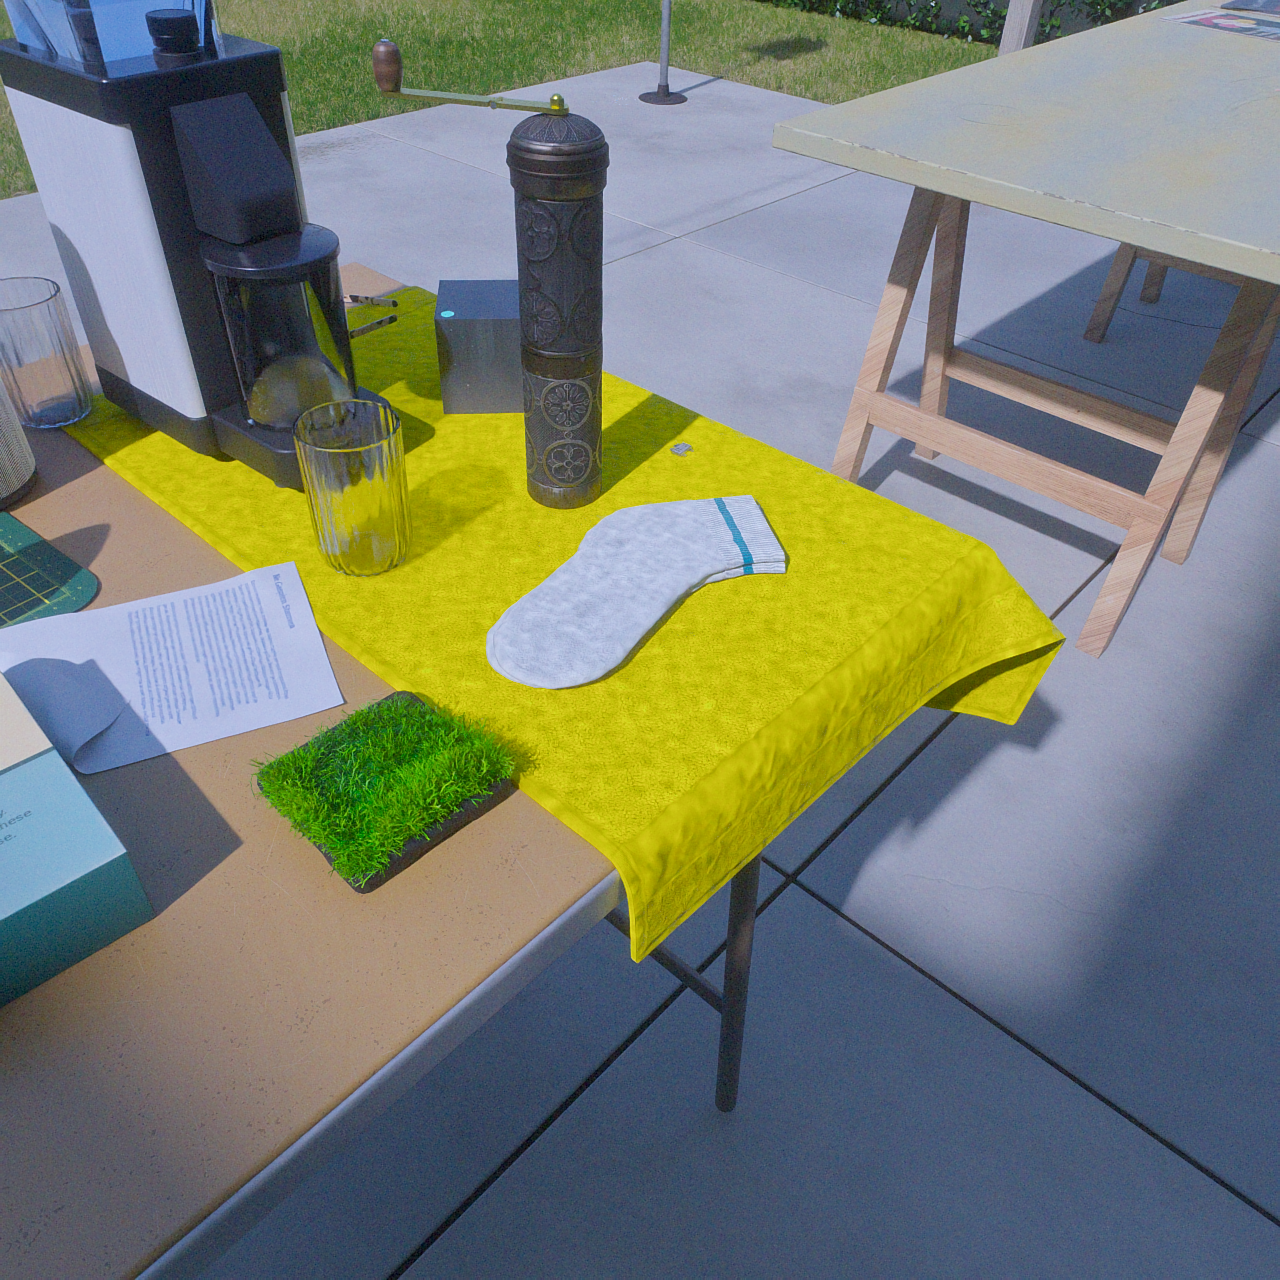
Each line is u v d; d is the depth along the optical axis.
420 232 3.281
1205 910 1.408
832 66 5.150
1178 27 2.229
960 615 0.728
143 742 0.582
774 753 0.600
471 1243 1.069
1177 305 3.003
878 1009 1.283
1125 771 1.600
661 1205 1.102
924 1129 1.172
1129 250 2.679
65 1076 0.437
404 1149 1.139
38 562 0.703
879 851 1.469
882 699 0.679
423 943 0.491
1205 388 1.580
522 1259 1.059
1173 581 1.979
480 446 0.832
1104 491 1.712
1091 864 1.462
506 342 0.834
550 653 0.624
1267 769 1.611
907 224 1.811
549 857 0.531
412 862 0.524
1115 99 1.726
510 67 4.810
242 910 0.502
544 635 0.637
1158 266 2.929
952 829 1.503
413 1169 1.123
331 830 0.513
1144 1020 1.282
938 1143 1.160
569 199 0.625
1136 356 2.734
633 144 4.084
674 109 4.503
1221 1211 1.114
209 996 0.467
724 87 4.827
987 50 5.431
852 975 1.318
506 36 5.472
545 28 5.685
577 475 0.750
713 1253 1.069
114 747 0.579
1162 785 1.580
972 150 1.474
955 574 0.722
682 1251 1.069
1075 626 1.866
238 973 0.476
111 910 0.476
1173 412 2.500
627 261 3.143
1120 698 1.725
